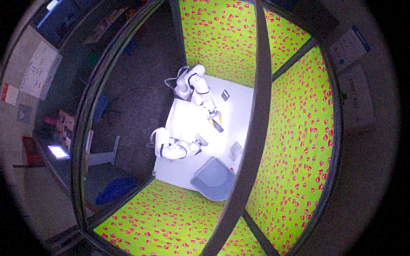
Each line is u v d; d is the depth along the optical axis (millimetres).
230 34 641
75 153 193
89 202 611
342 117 215
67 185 583
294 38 451
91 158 1158
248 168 180
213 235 153
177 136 1118
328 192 170
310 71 443
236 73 1067
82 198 190
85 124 233
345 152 316
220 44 762
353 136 274
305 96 485
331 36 409
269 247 252
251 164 181
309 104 446
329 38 444
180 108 1190
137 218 414
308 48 427
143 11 285
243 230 472
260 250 266
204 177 1058
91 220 213
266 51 227
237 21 522
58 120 1122
